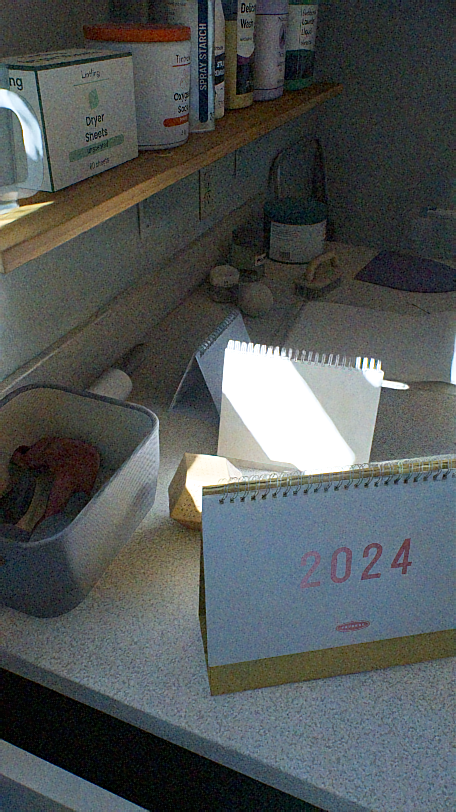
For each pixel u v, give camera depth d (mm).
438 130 1825
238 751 521
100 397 750
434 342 1074
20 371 827
